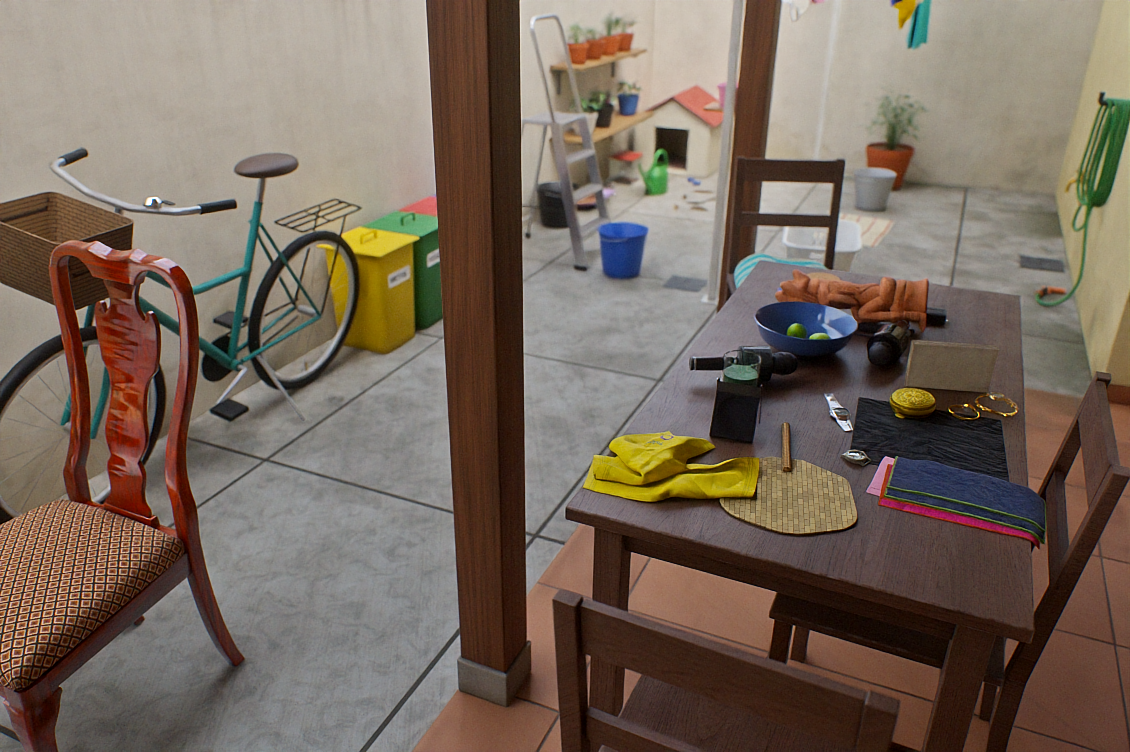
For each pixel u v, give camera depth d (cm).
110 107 280.7
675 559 156.8
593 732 122.1
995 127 651.0
